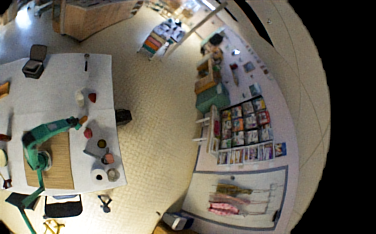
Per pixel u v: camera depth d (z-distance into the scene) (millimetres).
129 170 1676
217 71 3084
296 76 313
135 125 1953
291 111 752
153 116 2194
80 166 774
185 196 2049
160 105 2360
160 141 2119
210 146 1956
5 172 278
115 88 1946
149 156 1921
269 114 1271
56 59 841
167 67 2879
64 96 842
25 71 537
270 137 1100
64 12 999
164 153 2090
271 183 742
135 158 1786
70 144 781
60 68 858
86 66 987
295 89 429
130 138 1843
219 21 4604
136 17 3082
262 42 867
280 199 426
